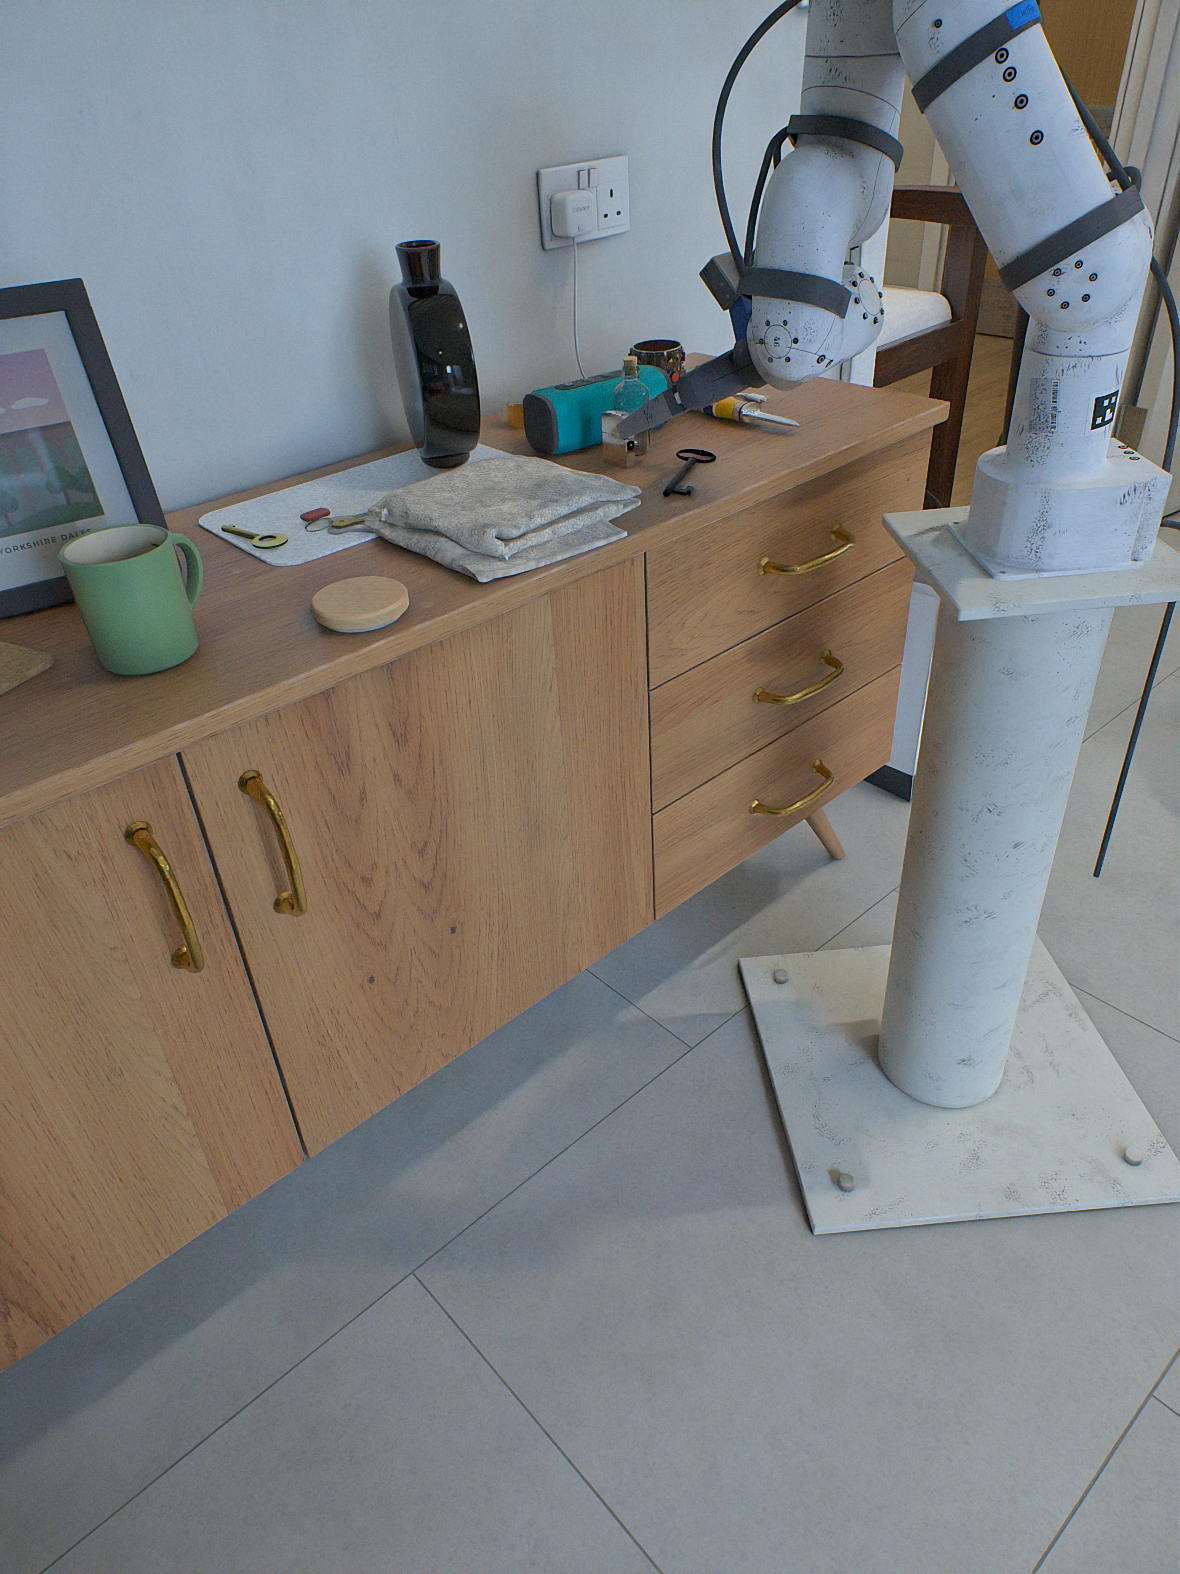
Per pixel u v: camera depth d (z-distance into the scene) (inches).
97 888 32.64
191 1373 45.23
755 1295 46.43
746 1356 44.41
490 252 52.38
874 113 33.96
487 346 54.30
